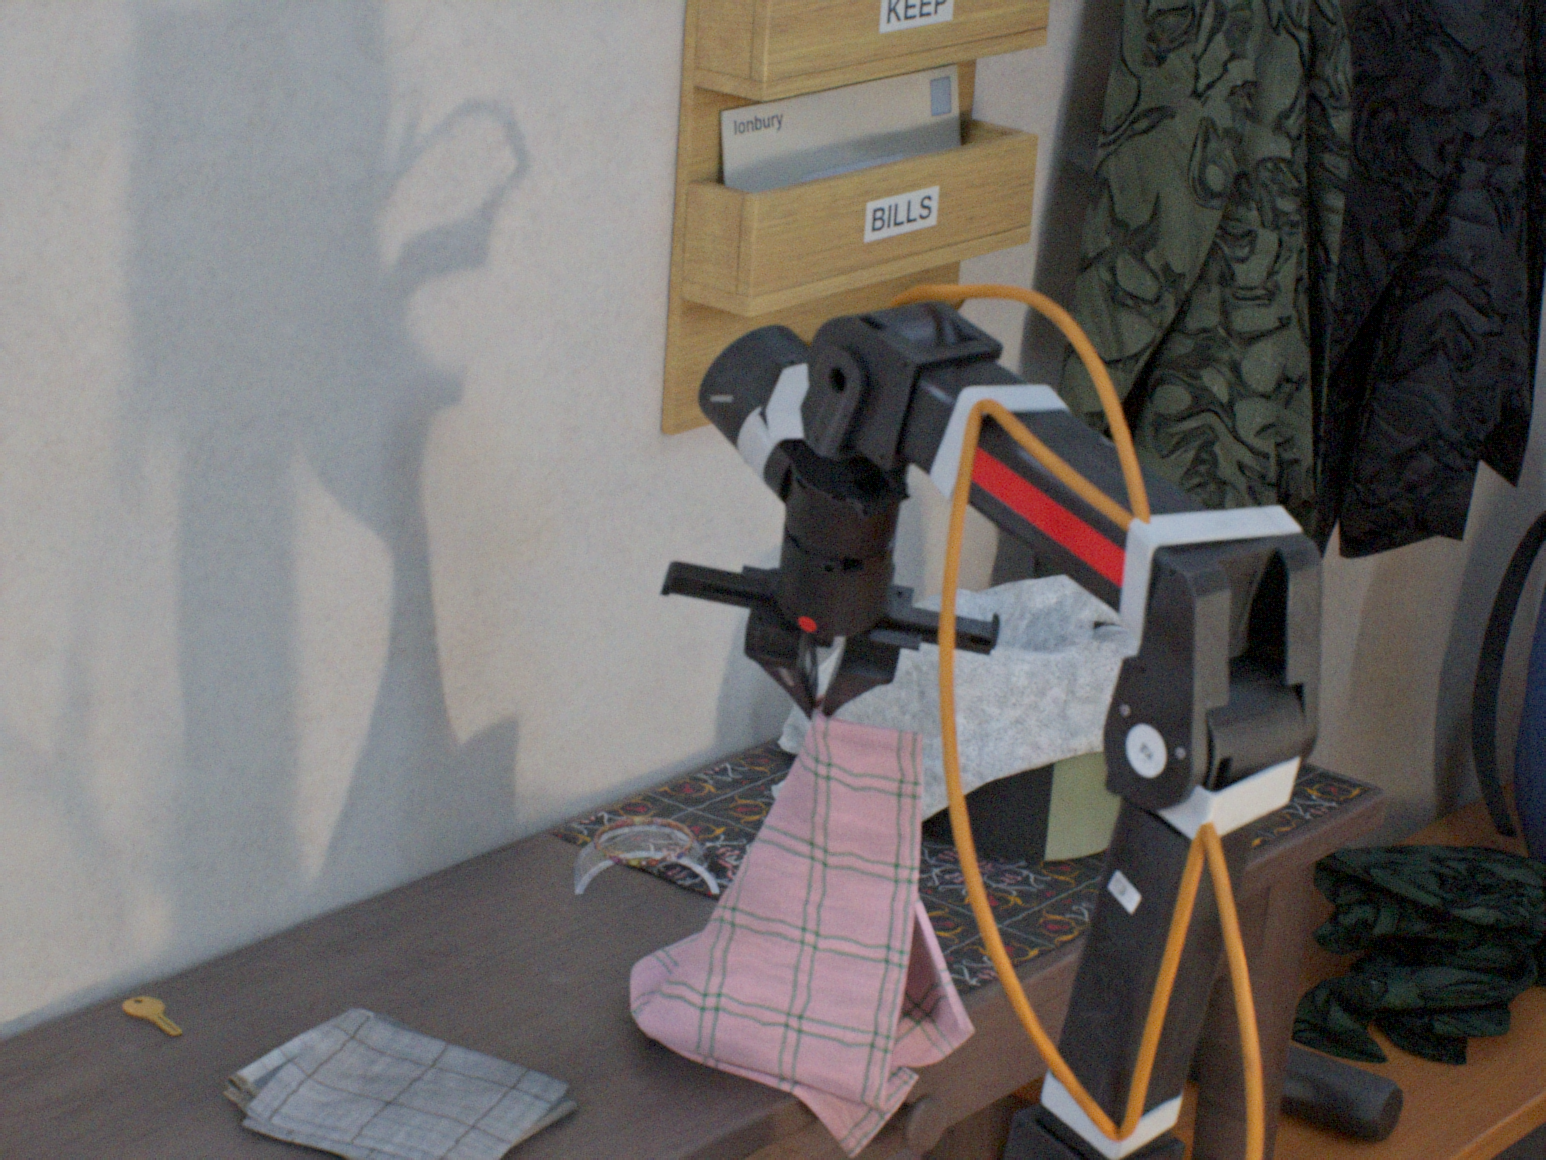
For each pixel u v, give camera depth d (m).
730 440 1.964
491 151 2.259
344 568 2.255
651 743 2.528
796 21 2.341
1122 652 2.376
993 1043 2.327
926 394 1.845
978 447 1.824
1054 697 2.368
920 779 2.050
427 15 2.187
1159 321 2.633
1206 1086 2.628
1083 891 2.383
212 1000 2.168
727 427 1.958
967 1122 2.774
